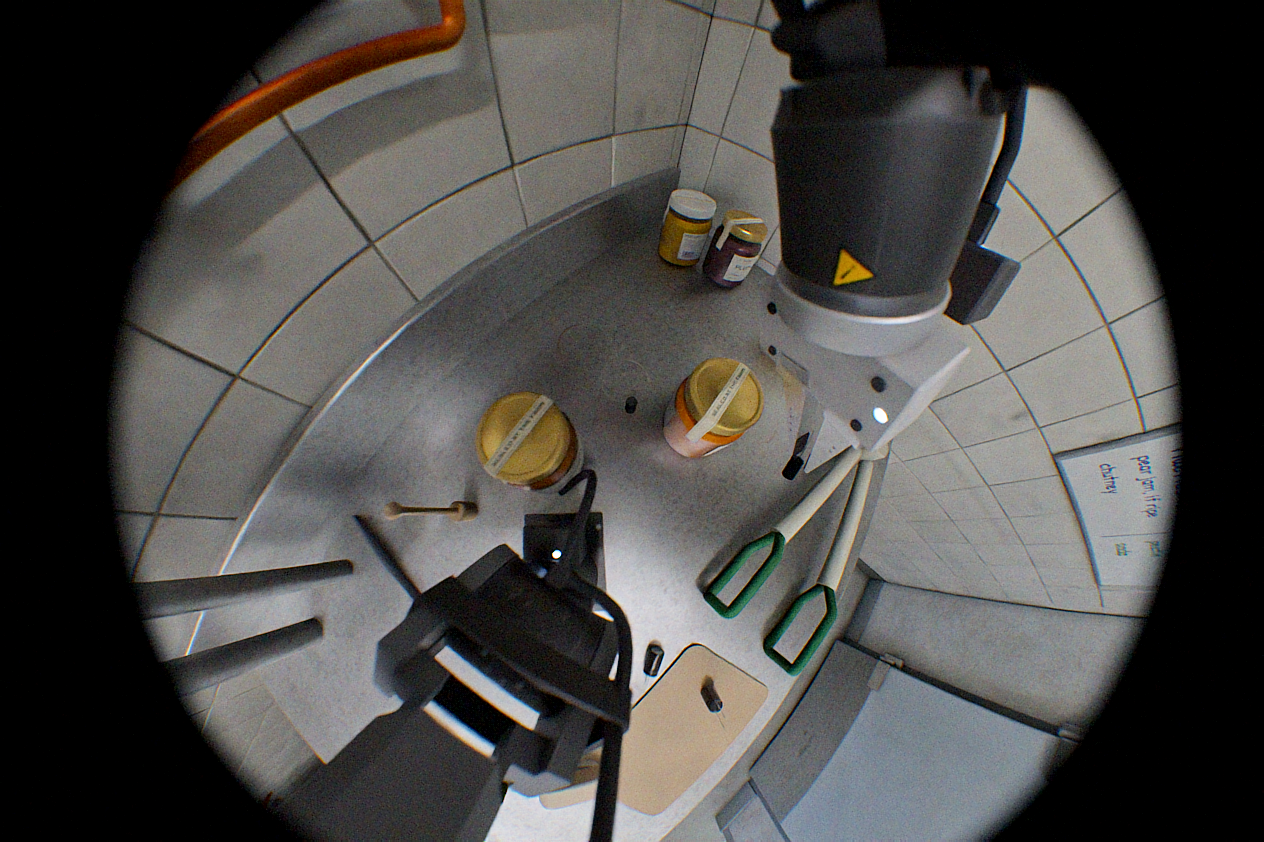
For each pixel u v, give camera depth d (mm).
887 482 583
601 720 76
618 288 336
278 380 112
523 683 78
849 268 52
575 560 171
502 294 261
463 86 92
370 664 148
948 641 552
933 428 385
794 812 434
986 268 50
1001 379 233
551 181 217
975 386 274
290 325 104
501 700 166
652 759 168
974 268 54
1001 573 414
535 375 280
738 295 366
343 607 160
